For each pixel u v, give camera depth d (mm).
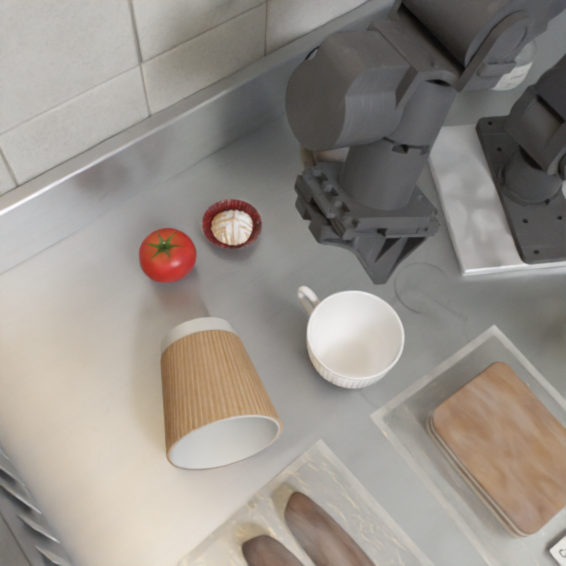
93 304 719
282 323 718
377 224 515
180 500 631
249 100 784
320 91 428
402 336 642
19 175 671
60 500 626
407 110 469
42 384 676
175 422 583
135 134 713
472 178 803
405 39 443
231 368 602
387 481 647
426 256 765
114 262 743
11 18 539
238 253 756
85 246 751
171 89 720
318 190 528
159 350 698
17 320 707
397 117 448
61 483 633
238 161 814
